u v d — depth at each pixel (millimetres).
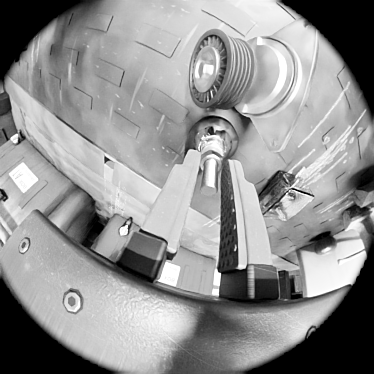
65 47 78
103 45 84
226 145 110
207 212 246
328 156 95
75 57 92
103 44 83
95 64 101
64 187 337
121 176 245
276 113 57
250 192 54
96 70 106
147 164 199
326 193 127
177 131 145
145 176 222
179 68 96
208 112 119
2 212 145
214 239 335
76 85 124
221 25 58
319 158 103
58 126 194
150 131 155
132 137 169
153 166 198
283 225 210
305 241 233
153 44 81
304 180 130
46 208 264
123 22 64
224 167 85
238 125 119
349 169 85
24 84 121
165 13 57
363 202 69
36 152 312
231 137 111
